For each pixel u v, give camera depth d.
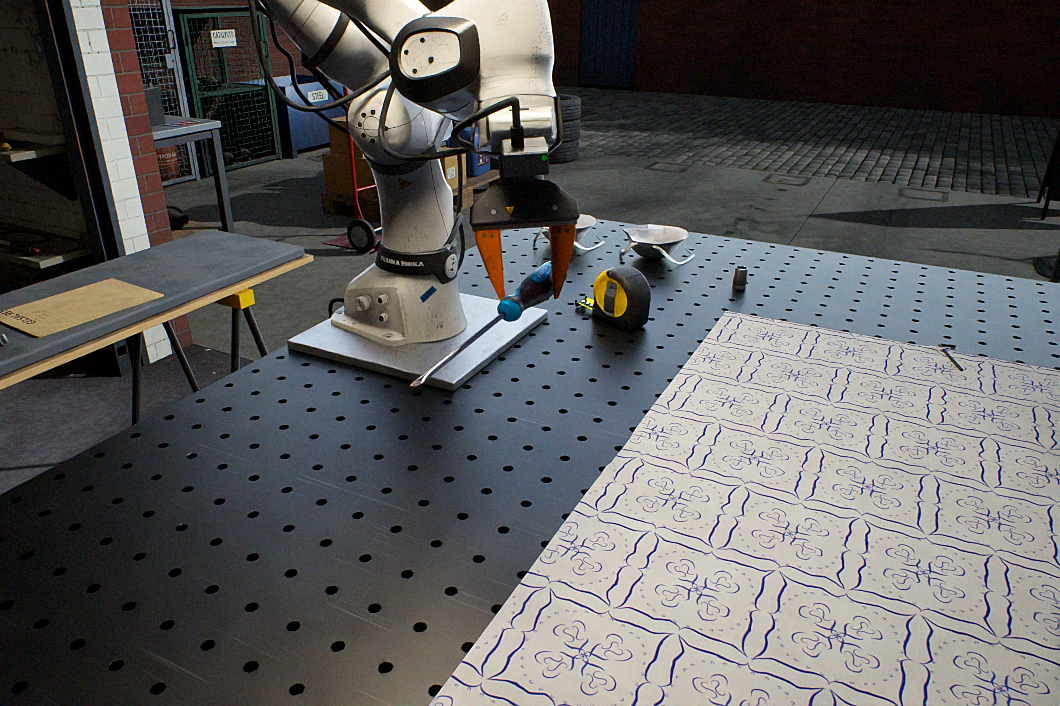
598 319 1.330
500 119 0.771
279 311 3.749
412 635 0.684
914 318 1.339
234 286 2.015
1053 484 0.893
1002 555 0.781
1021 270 4.329
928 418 1.028
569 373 1.145
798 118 9.251
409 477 0.903
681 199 5.733
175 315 1.869
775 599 0.724
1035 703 0.620
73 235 3.147
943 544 0.796
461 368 1.126
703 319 1.332
